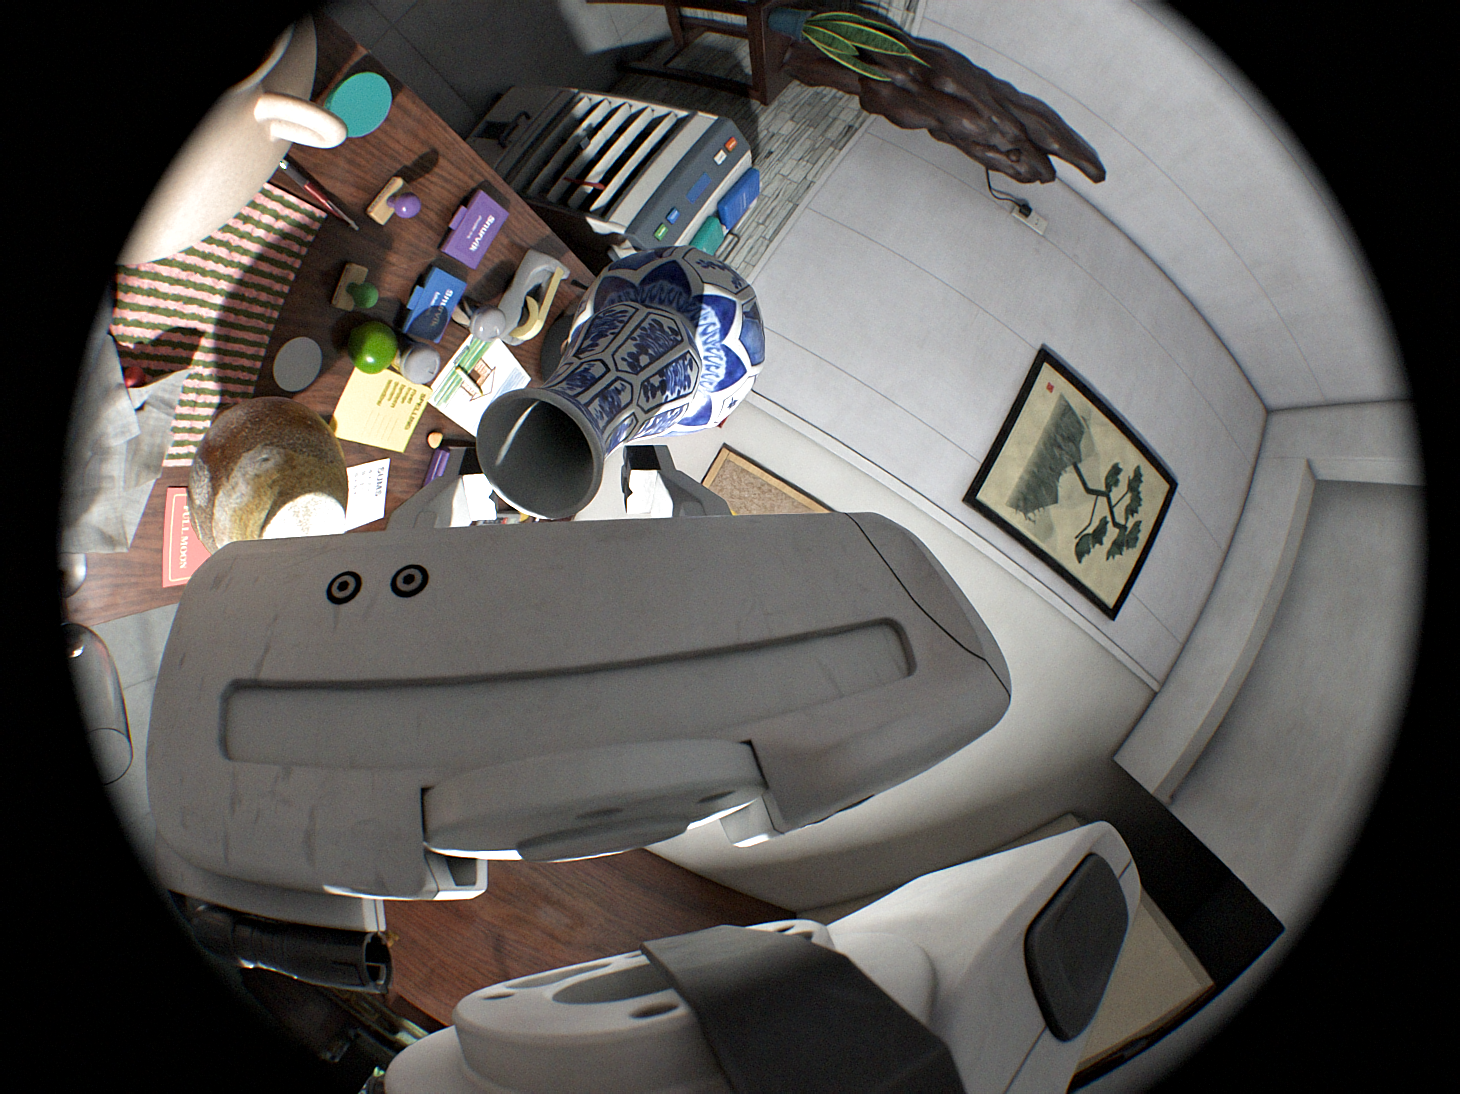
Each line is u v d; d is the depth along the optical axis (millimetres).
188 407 160
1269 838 417
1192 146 391
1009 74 599
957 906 53
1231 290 657
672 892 1152
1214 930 916
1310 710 483
